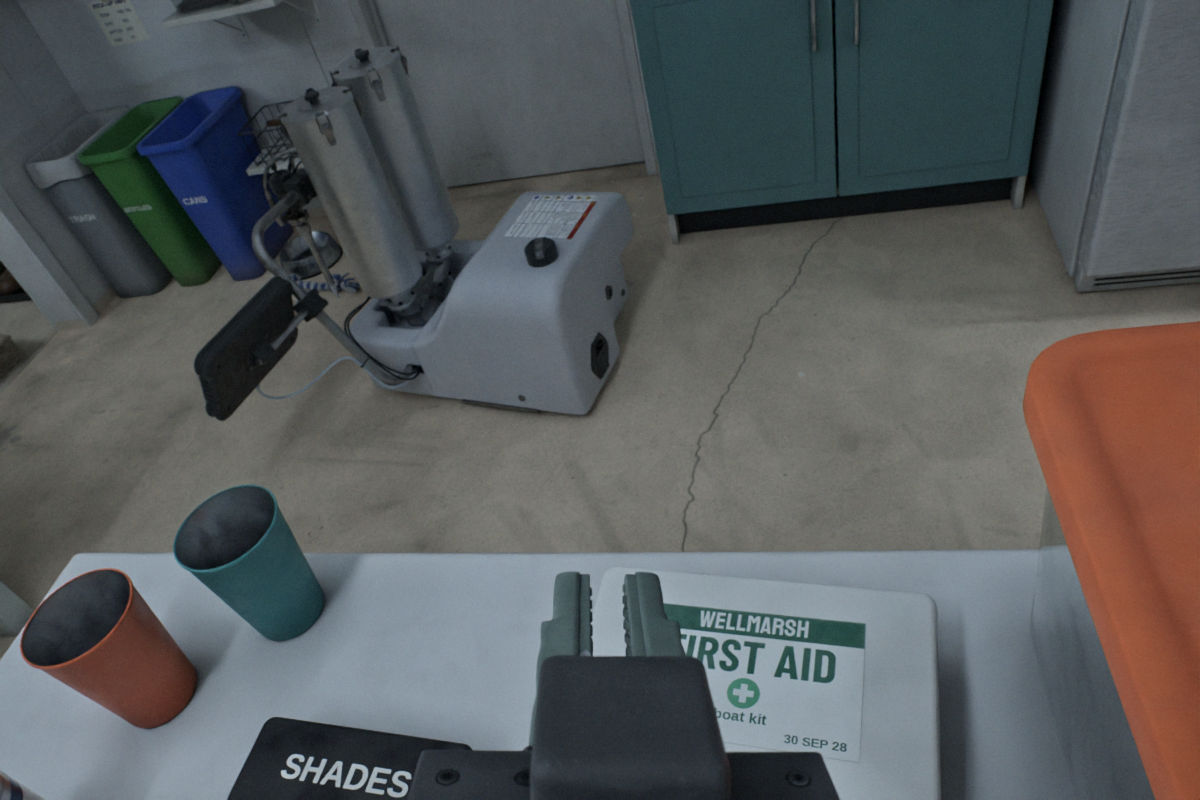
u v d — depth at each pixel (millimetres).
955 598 622
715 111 2074
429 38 2584
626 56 2447
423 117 2771
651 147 2632
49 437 2408
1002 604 611
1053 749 534
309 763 588
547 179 2835
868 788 476
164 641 682
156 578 827
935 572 641
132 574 839
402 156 1942
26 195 2631
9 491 2265
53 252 2715
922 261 2086
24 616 1868
